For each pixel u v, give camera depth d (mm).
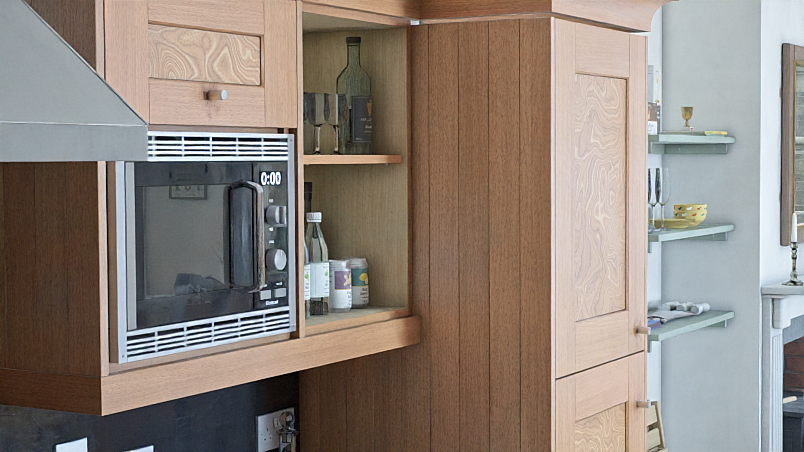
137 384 2457
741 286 5577
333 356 2992
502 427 3218
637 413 3613
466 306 3251
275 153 2795
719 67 5584
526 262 3170
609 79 3430
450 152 3254
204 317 2612
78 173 2384
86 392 2396
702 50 5615
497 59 3185
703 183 5636
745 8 5522
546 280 3148
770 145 5634
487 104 3202
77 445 2809
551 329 3148
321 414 3464
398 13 3189
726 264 5604
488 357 3228
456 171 3249
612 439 3490
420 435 3326
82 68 2111
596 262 3381
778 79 5715
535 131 3145
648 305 5622
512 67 3167
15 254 2465
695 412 5694
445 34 3248
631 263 3558
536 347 3167
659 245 5718
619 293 3512
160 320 2504
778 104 5722
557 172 3159
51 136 1980
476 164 3222
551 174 3132
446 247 3270
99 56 2360
